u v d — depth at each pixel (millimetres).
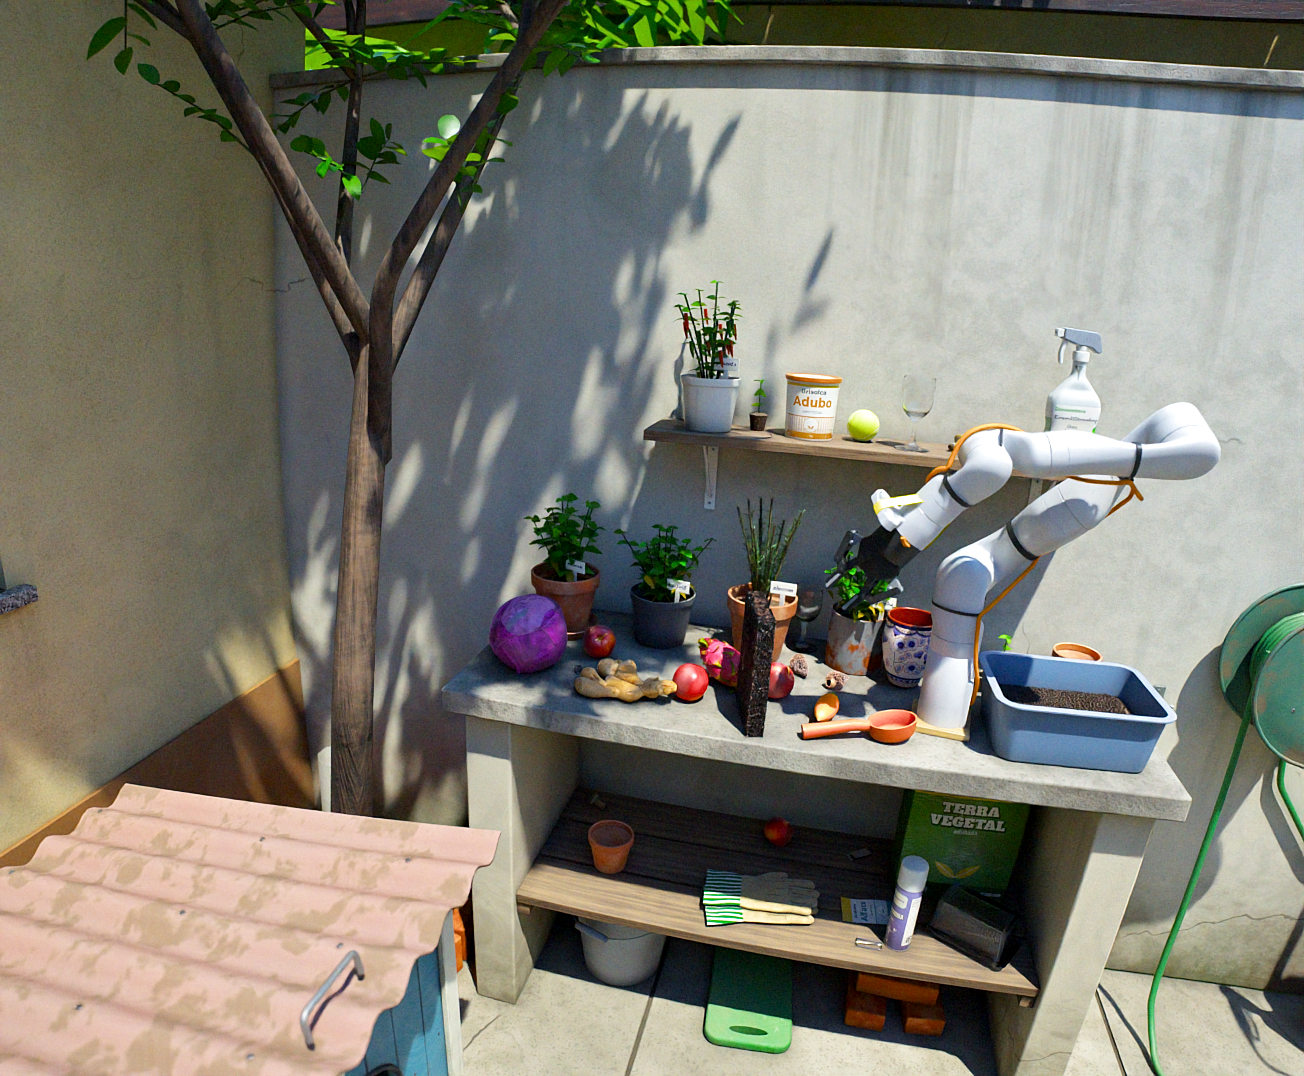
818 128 1582
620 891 1703
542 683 1568
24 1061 839
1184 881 1766
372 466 1504
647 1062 1618
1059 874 1454
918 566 1753
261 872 1230
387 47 2411
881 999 1735
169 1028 881
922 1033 1687
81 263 1407
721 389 1608
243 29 1713
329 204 1889
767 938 1576
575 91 1682
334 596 2167
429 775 2238
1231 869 1729
